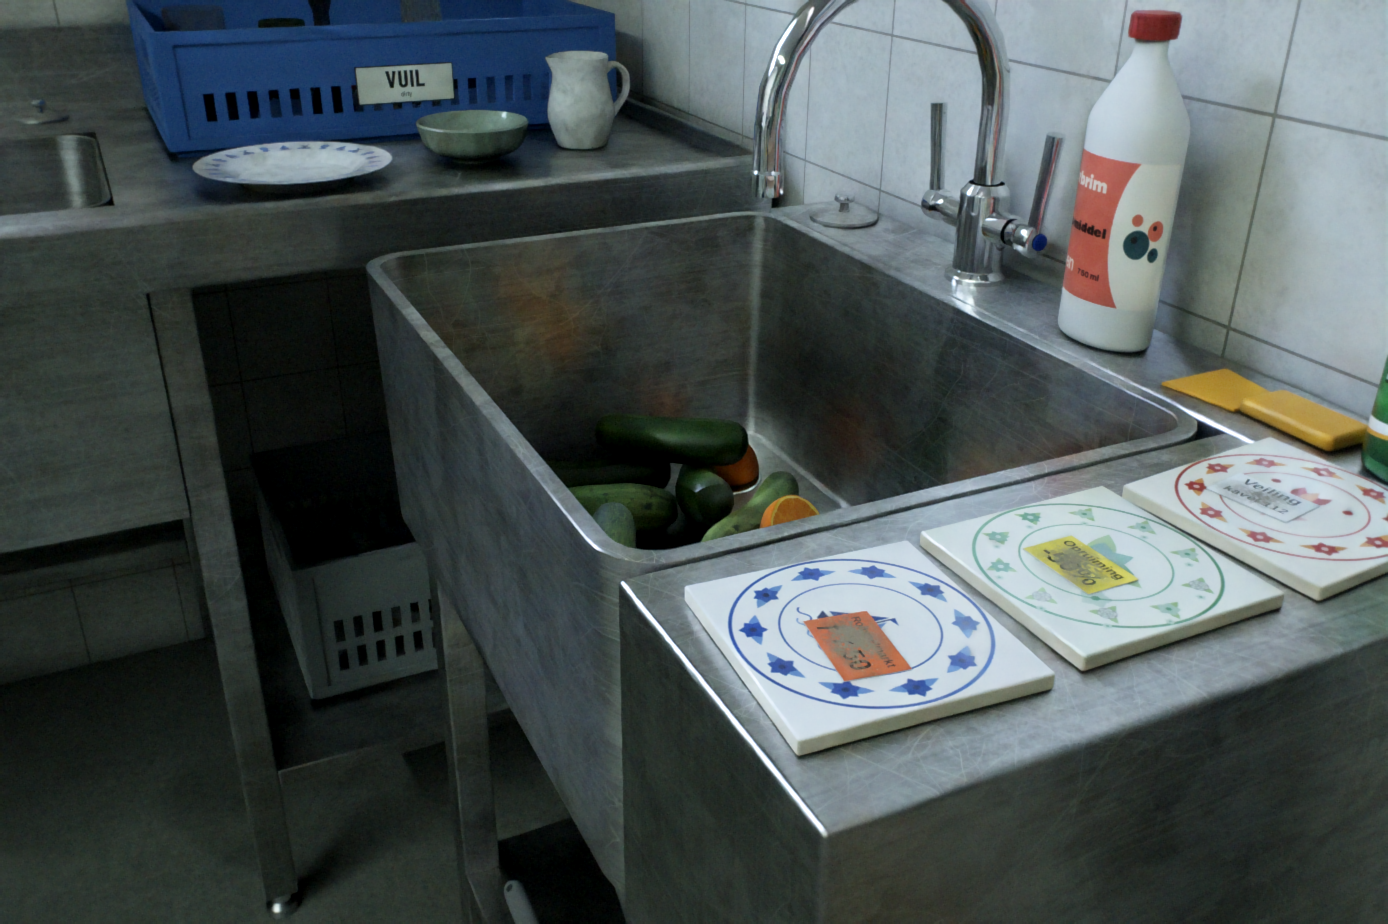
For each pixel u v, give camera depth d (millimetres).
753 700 529
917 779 485
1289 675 555
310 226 1191
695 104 1595
